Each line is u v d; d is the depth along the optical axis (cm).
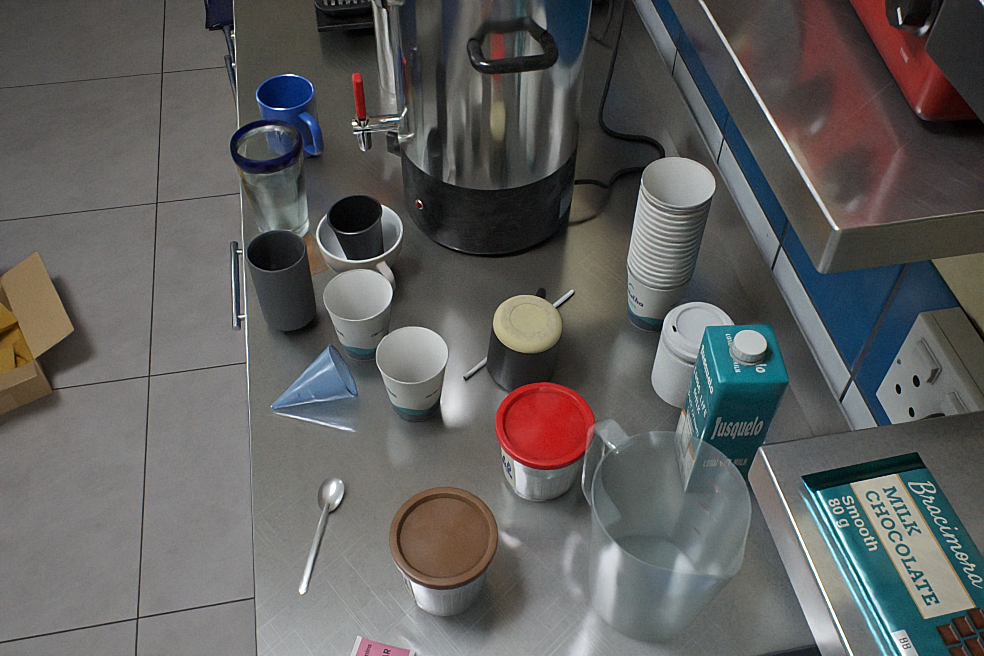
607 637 96.1
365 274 115.5
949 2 33.8
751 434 97.9
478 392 115.1
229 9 320.5
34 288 225.8
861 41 58.1
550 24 103.9
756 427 97.0
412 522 94.0
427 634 96.1
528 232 127.0
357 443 110.3
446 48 105.1
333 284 114.4
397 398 108.5
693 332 108.1
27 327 220.6
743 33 58.6
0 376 211.9
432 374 113.7
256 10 166.3
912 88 51.9
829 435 56.8
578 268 128.2
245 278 126.5
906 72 52.4
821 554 51.9
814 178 50.3
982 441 56.6
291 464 108.5
